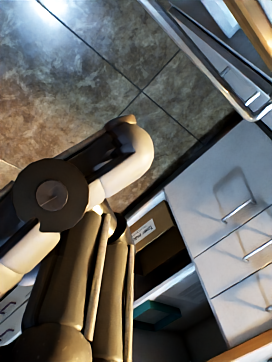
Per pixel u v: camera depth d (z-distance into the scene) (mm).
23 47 1001
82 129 1265
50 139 1266
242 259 1014
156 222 1480
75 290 58
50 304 55
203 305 1489
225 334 952
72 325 53
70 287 58
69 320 53
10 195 55
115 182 60
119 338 68
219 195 1193
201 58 297
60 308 54
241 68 571
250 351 871
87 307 58
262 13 205
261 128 1203
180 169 1528
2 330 1790
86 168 59
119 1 968
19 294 1821
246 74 554
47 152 1307
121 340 68
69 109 1190
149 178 1550
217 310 1004
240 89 872
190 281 1269
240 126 1261
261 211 1038
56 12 951
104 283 77
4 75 1049
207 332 1601
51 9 943
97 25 1002
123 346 68
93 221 72
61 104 1168
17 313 1741
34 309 54
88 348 52
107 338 66
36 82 1089
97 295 60
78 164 59
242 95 997
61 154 61
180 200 1337
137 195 1620
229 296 994
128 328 71
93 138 63
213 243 1122
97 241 71
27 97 1121
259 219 1028
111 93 1181
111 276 78
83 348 51
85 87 1141
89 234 69
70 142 1297
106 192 60
